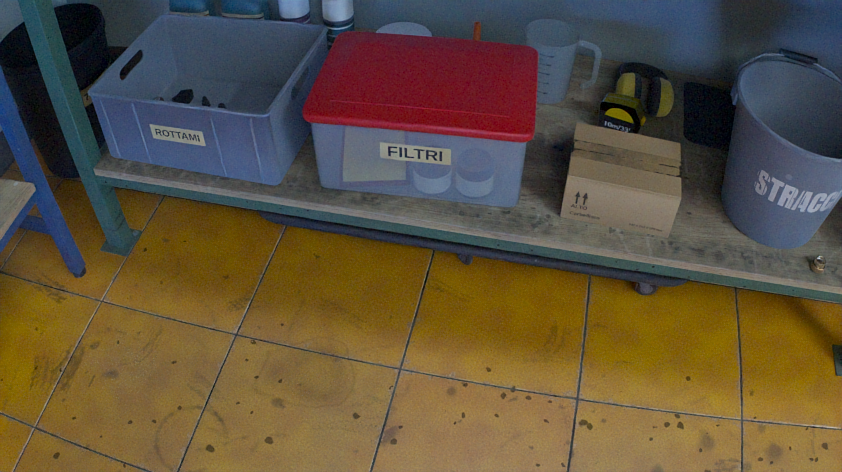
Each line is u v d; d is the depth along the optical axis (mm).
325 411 1261
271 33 1419
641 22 1551
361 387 1297
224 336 1375
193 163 1318
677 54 1585
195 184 1314
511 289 1453
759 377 1282
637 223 1205
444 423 1244
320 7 1725
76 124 1270
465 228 1233
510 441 1216
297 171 1334
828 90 1152
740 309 1401
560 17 1598
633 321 1390
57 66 1169
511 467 1180
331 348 1357
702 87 1523
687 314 1398
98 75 1572
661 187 1154
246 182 1315
